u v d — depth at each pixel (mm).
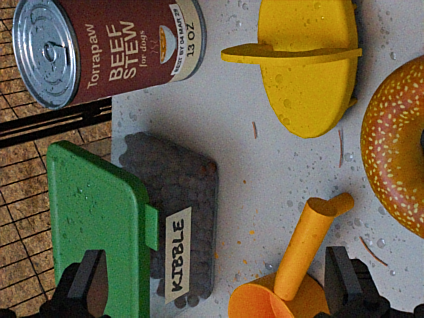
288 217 458
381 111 342
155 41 438
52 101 437
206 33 469
